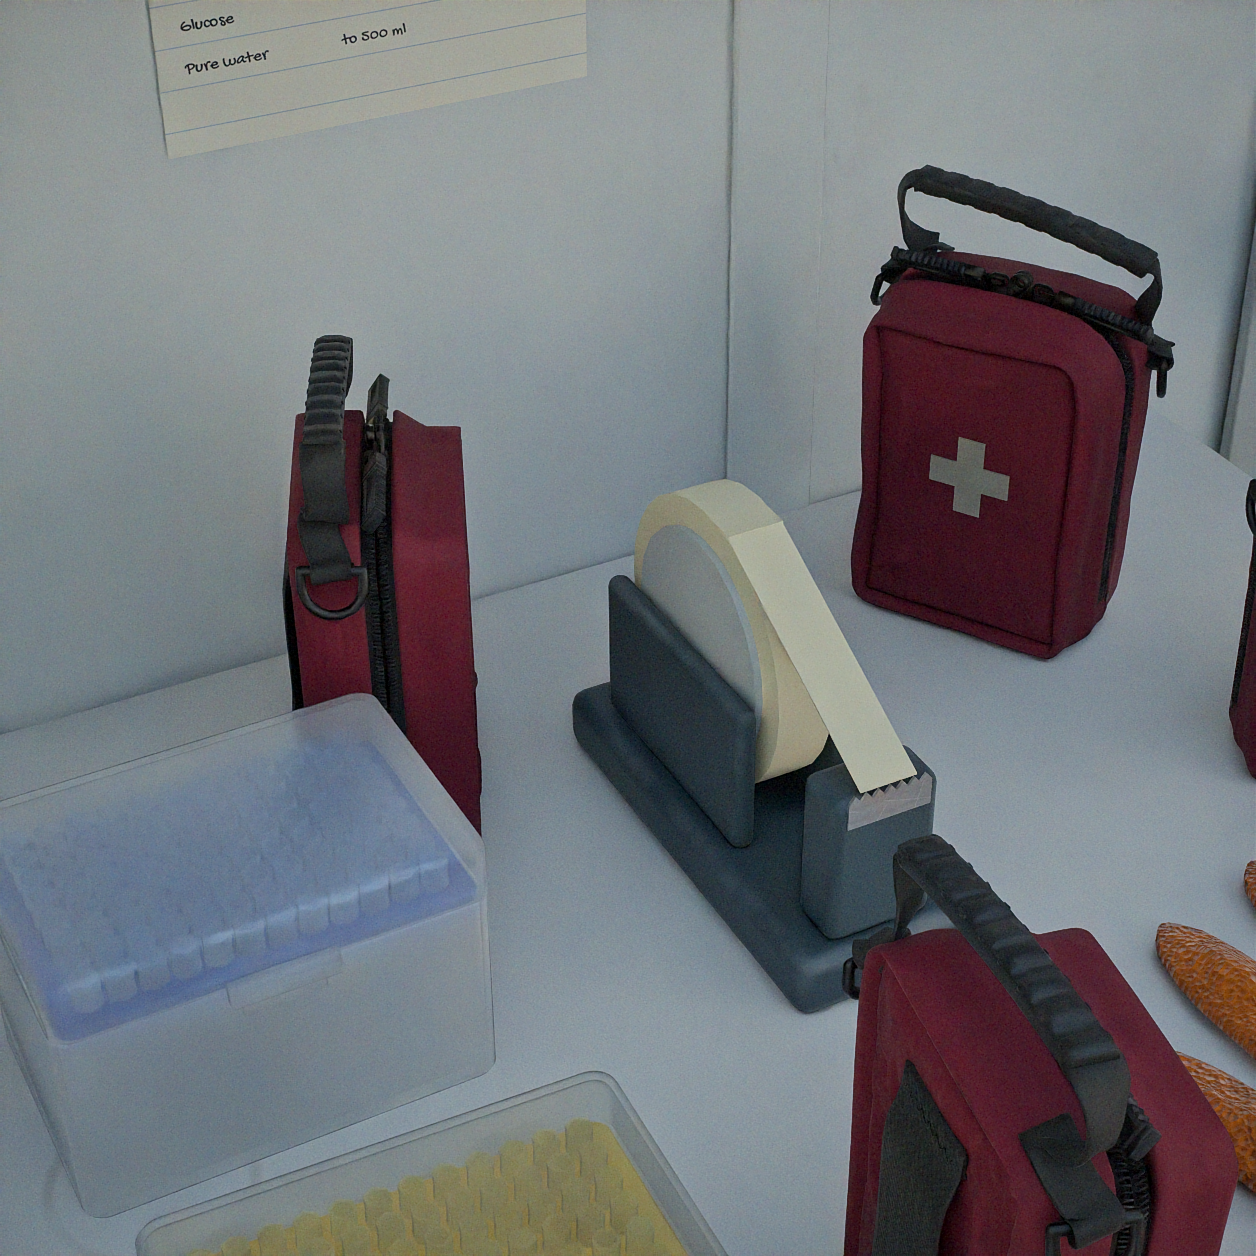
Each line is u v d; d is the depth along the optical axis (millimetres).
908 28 854
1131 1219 485
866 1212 597
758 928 714
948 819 783
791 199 865
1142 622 877
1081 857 766
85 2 710
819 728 720
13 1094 684
